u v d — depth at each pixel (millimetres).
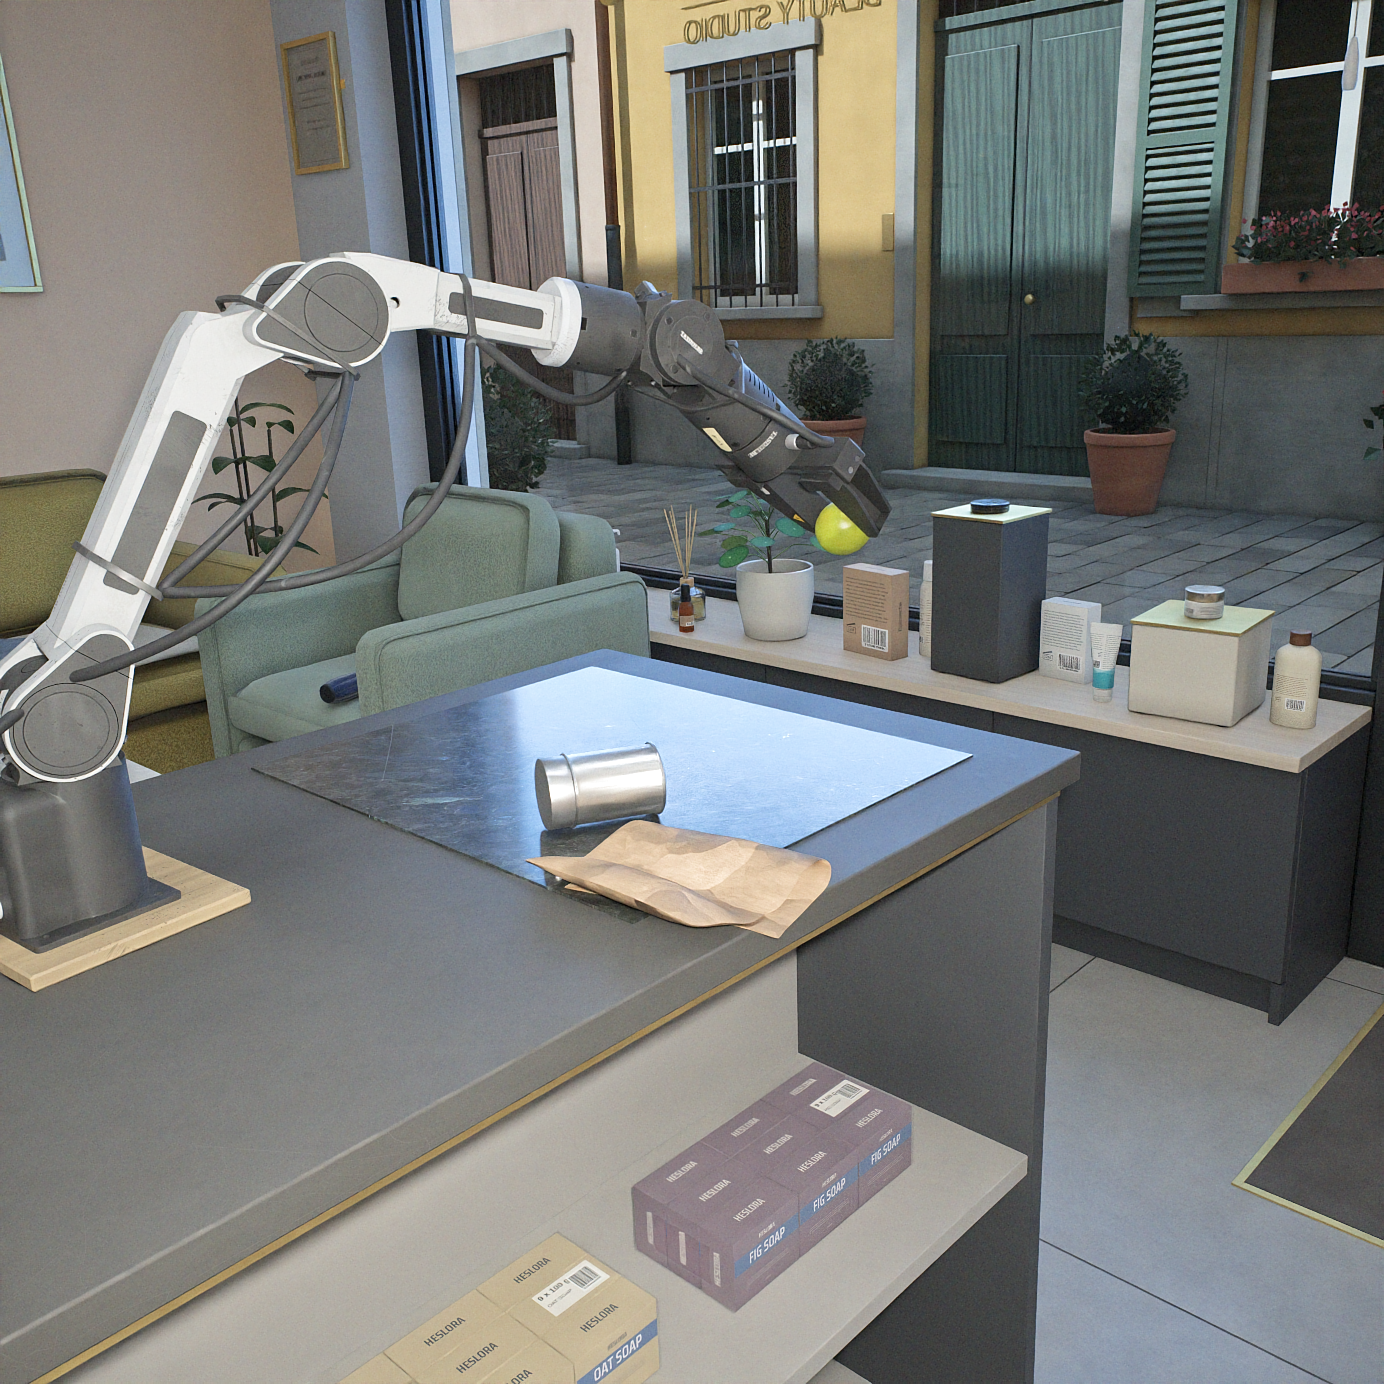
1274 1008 2150
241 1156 592
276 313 766
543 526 2723
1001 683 2429
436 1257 1008
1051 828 1069
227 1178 577
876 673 2520
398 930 798
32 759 751
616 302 907
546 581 2749
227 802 1015
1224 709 2134
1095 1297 1596
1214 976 2241
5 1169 590
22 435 3371
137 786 1056
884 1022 1228
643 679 1291
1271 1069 2038
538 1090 689
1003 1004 1130
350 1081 645
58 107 3306
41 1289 517
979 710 2398
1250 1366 1491
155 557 780
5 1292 516
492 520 2734
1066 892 2363
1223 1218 1722
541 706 1217
